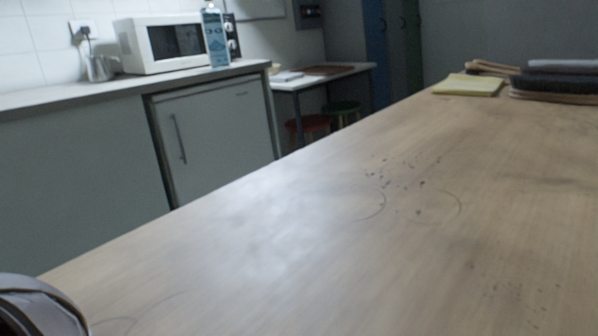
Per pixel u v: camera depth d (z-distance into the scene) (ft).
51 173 3.349
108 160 3.725
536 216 0.921
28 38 4.329
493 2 3.090
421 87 10.308
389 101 8.869
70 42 4.665
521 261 0.764
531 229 0.869
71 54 4.680
